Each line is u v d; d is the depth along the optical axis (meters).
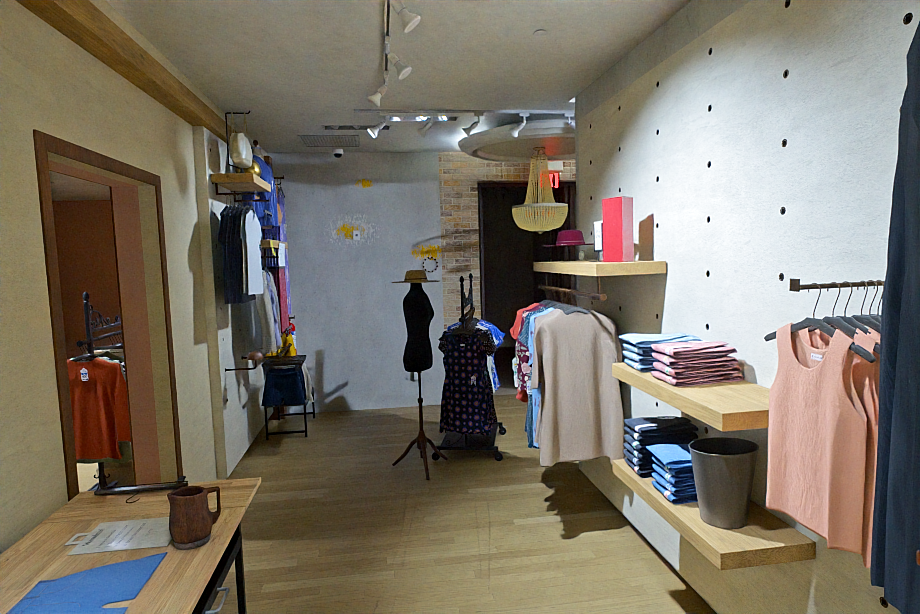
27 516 2.184
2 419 2.065
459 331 4.933
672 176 2.988
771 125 2.229
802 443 1.727
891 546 0.564
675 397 2.289
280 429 6.273
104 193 7.064
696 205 2.775
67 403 2.470
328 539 3.774
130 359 3.649
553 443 3.480
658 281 3.185
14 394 2.138
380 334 6.950
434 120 5.270
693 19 2.878
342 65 3.703
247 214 4.429
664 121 3.046
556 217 5.881
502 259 11.248
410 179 6.839
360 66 3.732
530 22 3.102
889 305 0.578
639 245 3.399
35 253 2.305
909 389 0.523
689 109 2.801
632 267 3.046
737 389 2.292
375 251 6.855
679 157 2.911
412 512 4.138
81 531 2.034
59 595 1.632
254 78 3.913
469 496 4.384
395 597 3.108
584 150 4.224
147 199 3.580
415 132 5.753
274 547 3.689
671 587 3.126
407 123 5.357
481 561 3.448
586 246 4.266
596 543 3.622
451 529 3.863
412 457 5.275
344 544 3.702
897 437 0.548
